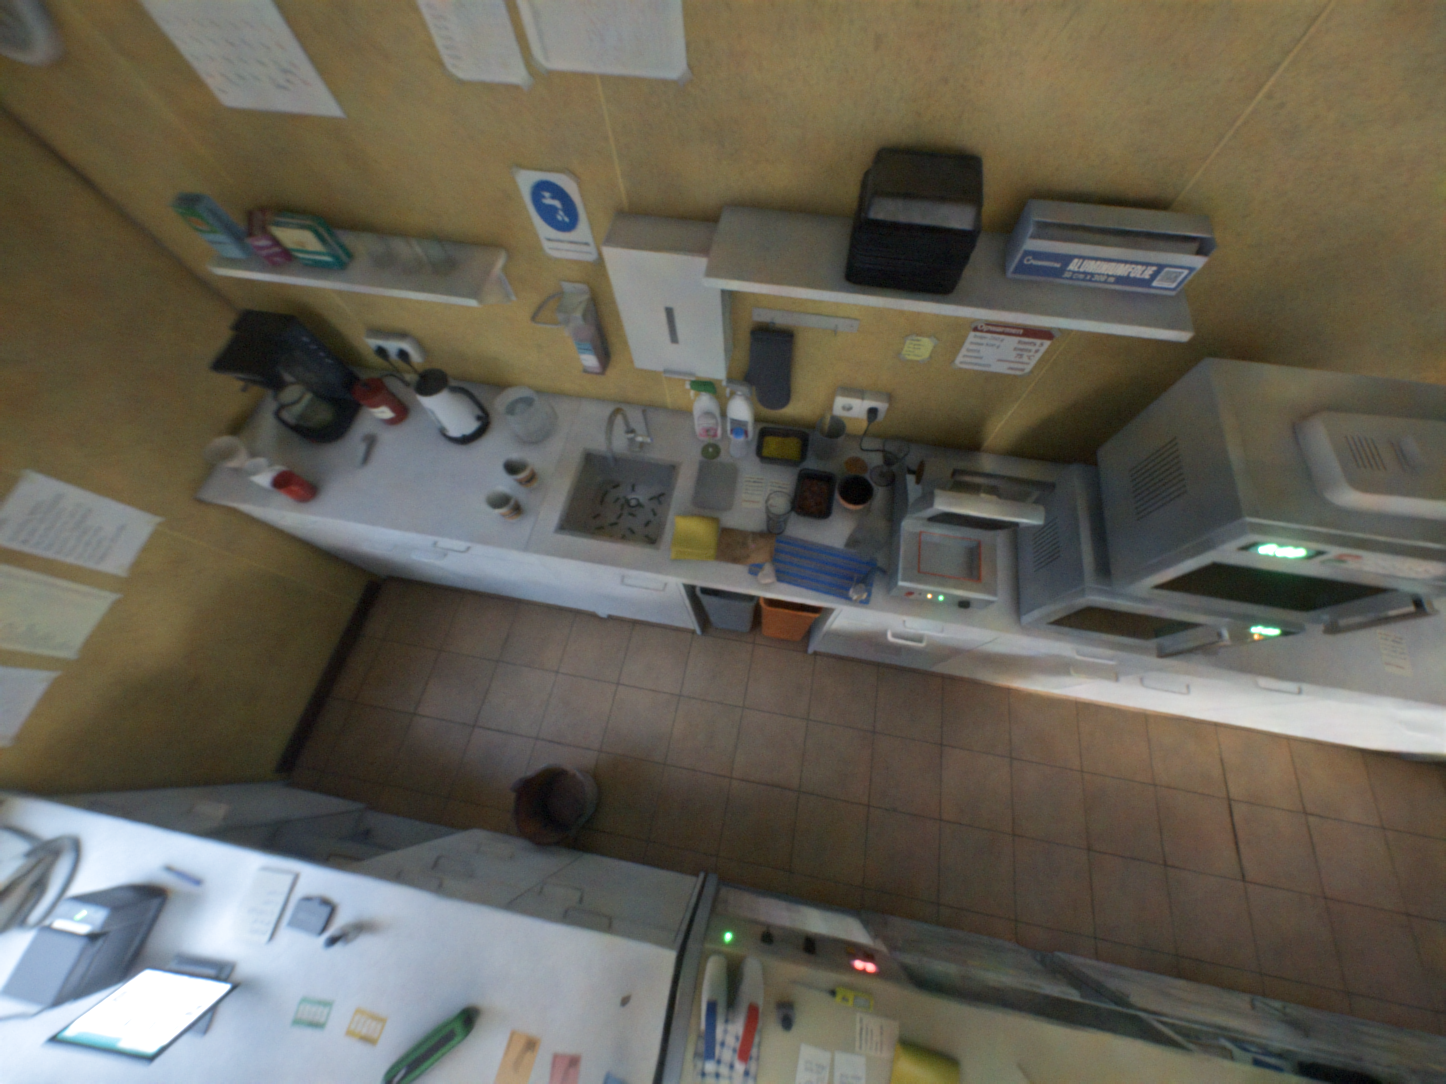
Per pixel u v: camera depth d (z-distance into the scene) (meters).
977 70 0.781
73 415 1.330
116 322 1.383
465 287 1.189
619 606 2.095
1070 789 2.057
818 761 2.115
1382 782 2.047
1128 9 0.695
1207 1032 1.337
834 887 1.937
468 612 2.400
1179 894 1.909
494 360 1.665
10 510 1.247
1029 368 1.293
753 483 1.612
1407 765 2.071
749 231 1.010
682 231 1.074
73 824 1.256
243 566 1.816
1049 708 2.183
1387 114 0.744
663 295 1.148
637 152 0.983
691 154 0.968
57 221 1.248
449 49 0.880
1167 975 1.814
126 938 1.114
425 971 1.127
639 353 1.340
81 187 1.279
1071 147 0.850
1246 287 1.011
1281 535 0.806
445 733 2.185
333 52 0.919
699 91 0.872
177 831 1.261
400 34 0.875
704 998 1.026
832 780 2.085
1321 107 0.750
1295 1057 1.315
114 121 1.122
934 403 1.477
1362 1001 1.775
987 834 1.999
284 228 1.132
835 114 0.867
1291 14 0.672
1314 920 1.870
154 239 1.445
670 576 1.491
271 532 1.896
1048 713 2.175
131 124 1.122
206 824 1.419
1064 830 1.999
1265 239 0.925
